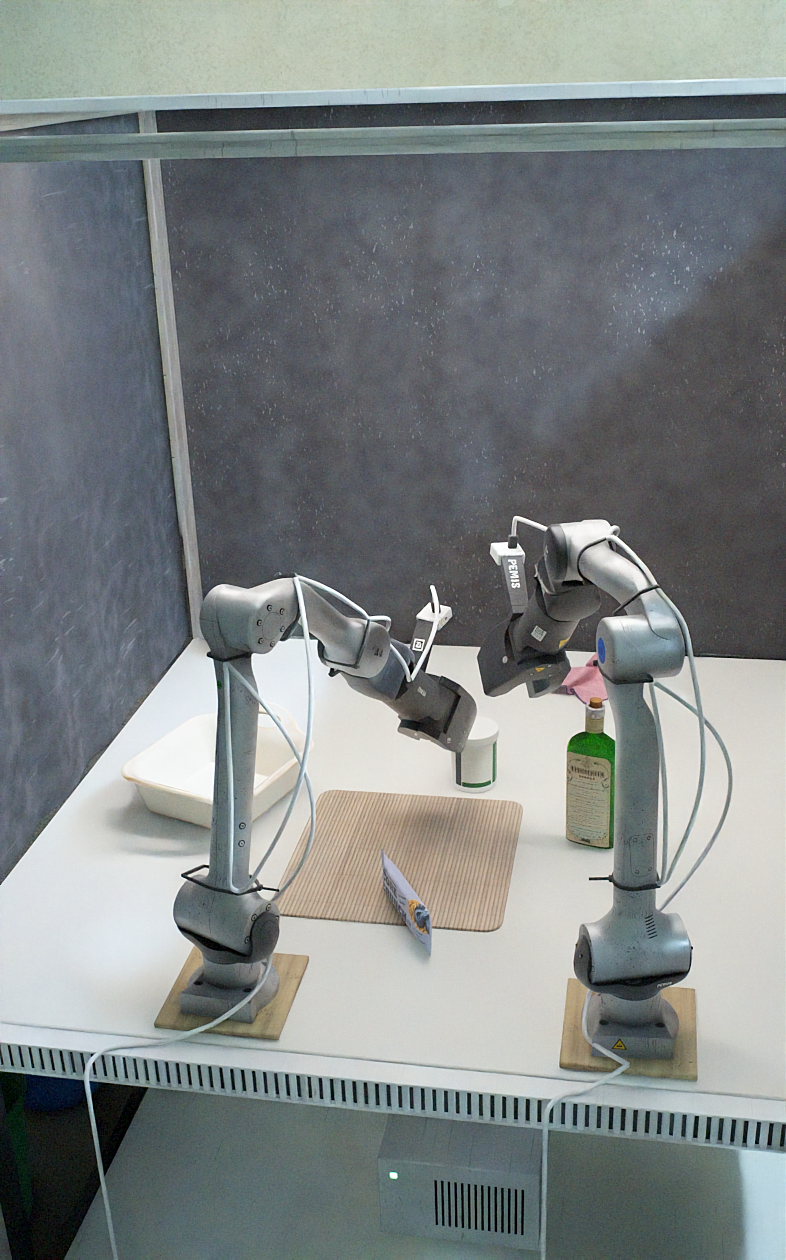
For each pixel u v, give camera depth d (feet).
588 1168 7.103
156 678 7.796
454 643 8.100
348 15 9.087
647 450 7.436
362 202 7.168
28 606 6.104
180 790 6.011
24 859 6.085
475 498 7.734
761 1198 6.877
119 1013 5.081
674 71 8.900
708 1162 7.112
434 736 5.862
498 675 5.644
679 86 4.947
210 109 7.126
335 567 8.067
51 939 5.523
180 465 7.896
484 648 5.767
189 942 5.476
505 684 5.623
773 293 6.999
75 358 6.522
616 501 7.584
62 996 5.184
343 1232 6.768
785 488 7.386
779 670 7.644
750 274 6.988
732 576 7.667
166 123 7.202
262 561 8.139
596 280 7.125
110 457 7.000
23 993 5.207
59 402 6.315
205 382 7.744
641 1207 6.851
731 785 4.681
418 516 7.850
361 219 7.205
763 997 5.045
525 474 7.623
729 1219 6.761
